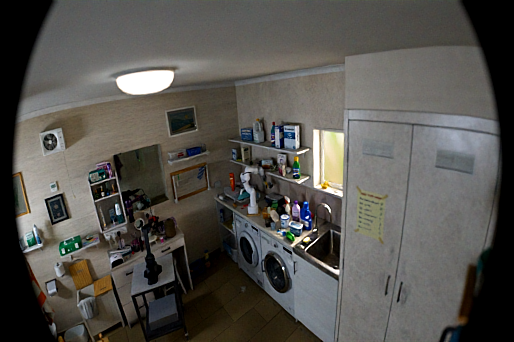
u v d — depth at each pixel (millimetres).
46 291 2214
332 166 2659
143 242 2787
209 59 1077
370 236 1590
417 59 1139
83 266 2496
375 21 618
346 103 1550
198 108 3288
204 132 3406
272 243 2654
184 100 3131
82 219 2465
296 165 2670
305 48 1053
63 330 2362
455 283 1155
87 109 2364
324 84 2353
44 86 866
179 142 3169
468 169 1027
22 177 1965
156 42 621
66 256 2194
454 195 1109
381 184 1454
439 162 1144
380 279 1582
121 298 2490
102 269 2677
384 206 1464
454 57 987
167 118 2992
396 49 1226
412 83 1188
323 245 2494
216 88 3437
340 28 697
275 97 2974
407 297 1430
